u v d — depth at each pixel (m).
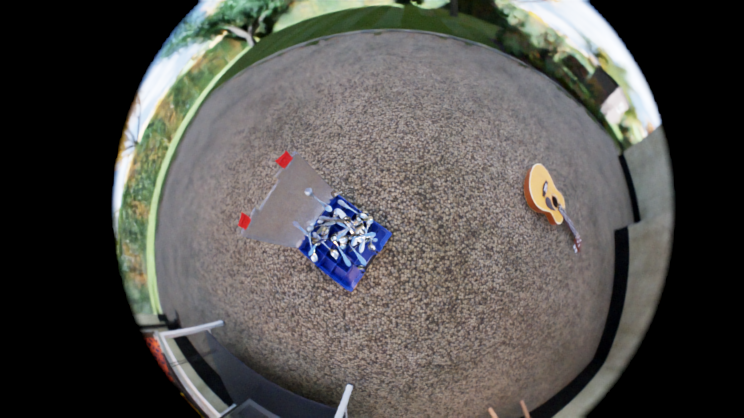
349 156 0.905
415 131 0.953
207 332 0.347
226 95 1.397
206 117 1.298
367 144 0.926
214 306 0.598
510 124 1.012
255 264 0.730
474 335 0.639
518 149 0.944
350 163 0.892
